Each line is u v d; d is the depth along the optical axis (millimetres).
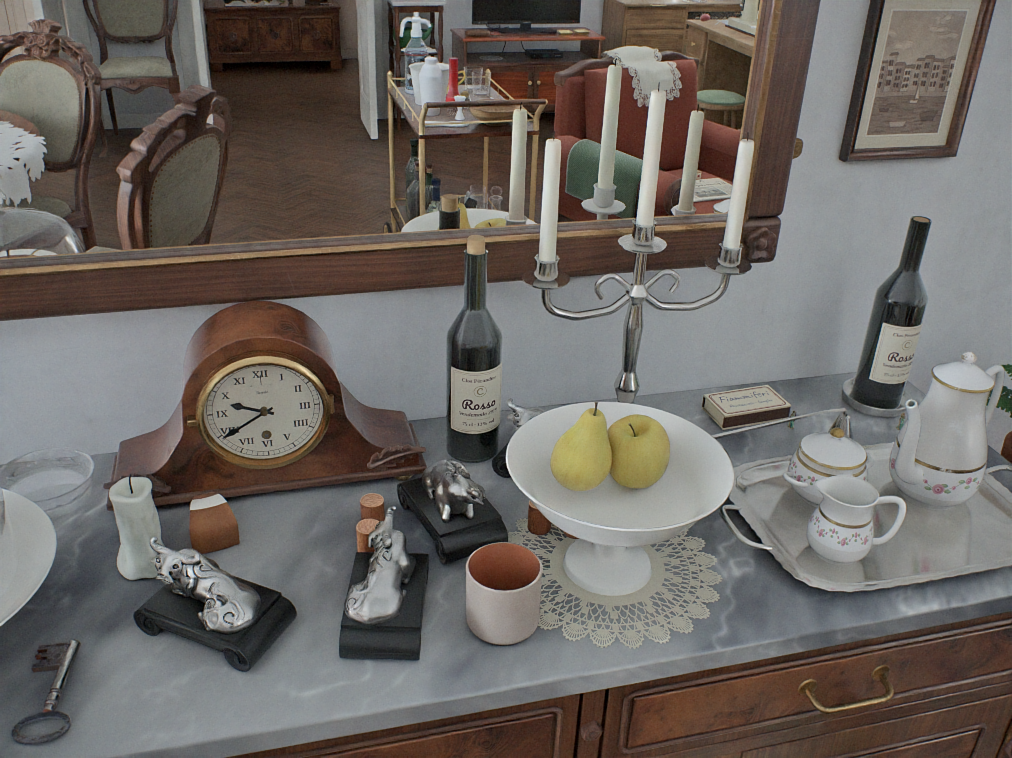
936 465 1187
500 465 1268
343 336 1309
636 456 1044
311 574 1096
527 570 1036
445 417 1404
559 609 1057
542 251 1210
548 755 1066
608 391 1468
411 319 1323
